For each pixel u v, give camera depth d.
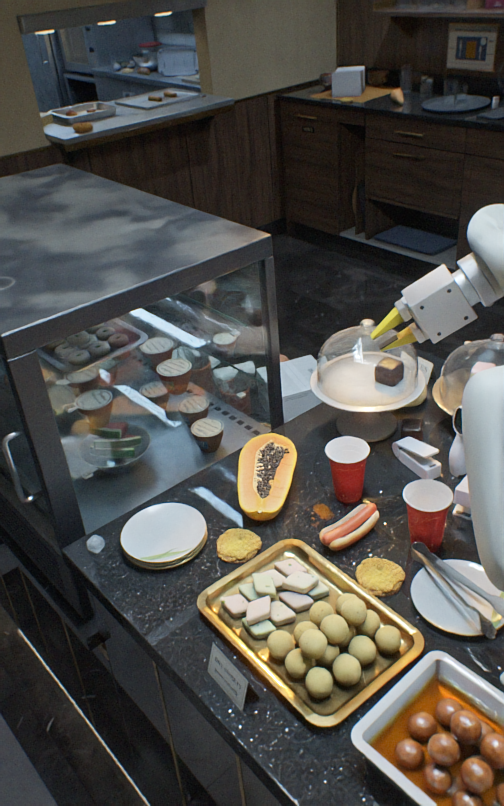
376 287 4.291
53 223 1.576
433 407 1.626
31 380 1.205
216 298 4.338
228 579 1.219
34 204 1.697
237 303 4.258
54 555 1.457
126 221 1.555
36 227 1.562
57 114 4.040
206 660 1.111
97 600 1.382
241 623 1.158
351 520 1.288
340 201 4.669
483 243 0.976
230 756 1.134
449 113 3.859
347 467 1.320
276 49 4.595
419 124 3.968
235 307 4.215
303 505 1.385
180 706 1.237
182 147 4.396
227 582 1.214
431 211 4.131
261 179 4.875
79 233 1.512
